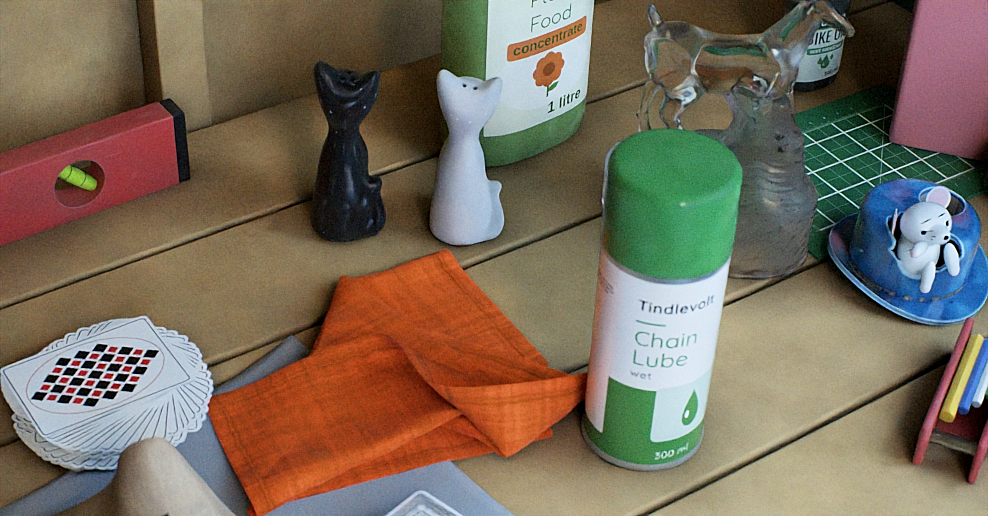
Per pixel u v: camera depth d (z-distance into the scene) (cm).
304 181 106.3
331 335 92.2
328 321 93.3
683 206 76.0
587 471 86.6
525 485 85.7
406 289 97.5
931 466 87.3
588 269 99.9
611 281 80.6
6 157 98.6
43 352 90.0
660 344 81.2
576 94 108.3
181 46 106.9
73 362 89.4
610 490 85.5
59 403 86.8
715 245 78.1
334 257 100.2
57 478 84.7
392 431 86.8
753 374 92.8
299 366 90.4
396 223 103.0
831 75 116.0
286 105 113.2
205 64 108.8
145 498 74.7
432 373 88.0
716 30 122.7
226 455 86.5
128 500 75.1
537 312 96.6
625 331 81.5
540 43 103.1
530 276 99.2
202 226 102.3
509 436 86.4
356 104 96.1
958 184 107.6
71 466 85.2
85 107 109.1
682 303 79.6
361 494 84.6
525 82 104.2
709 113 113.8
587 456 87.5
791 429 89.4
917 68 106.8
